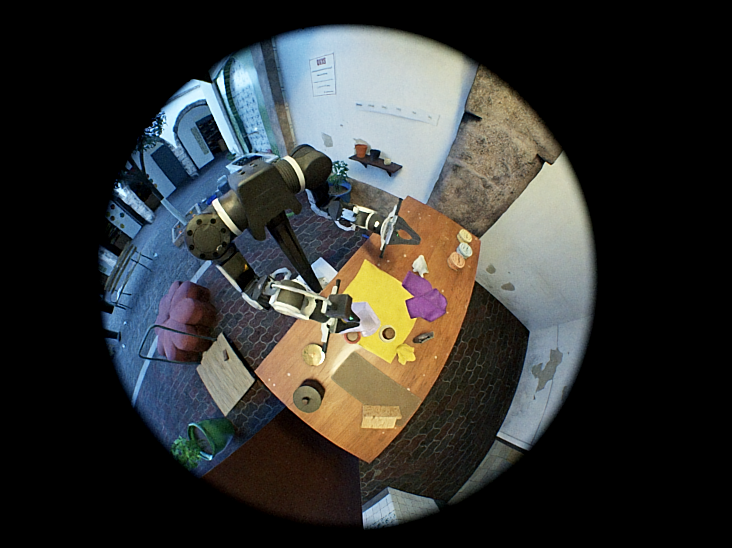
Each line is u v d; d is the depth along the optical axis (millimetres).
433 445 714
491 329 1154
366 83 564
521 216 611
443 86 350
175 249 1826
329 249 1615
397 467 643
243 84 733
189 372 967
